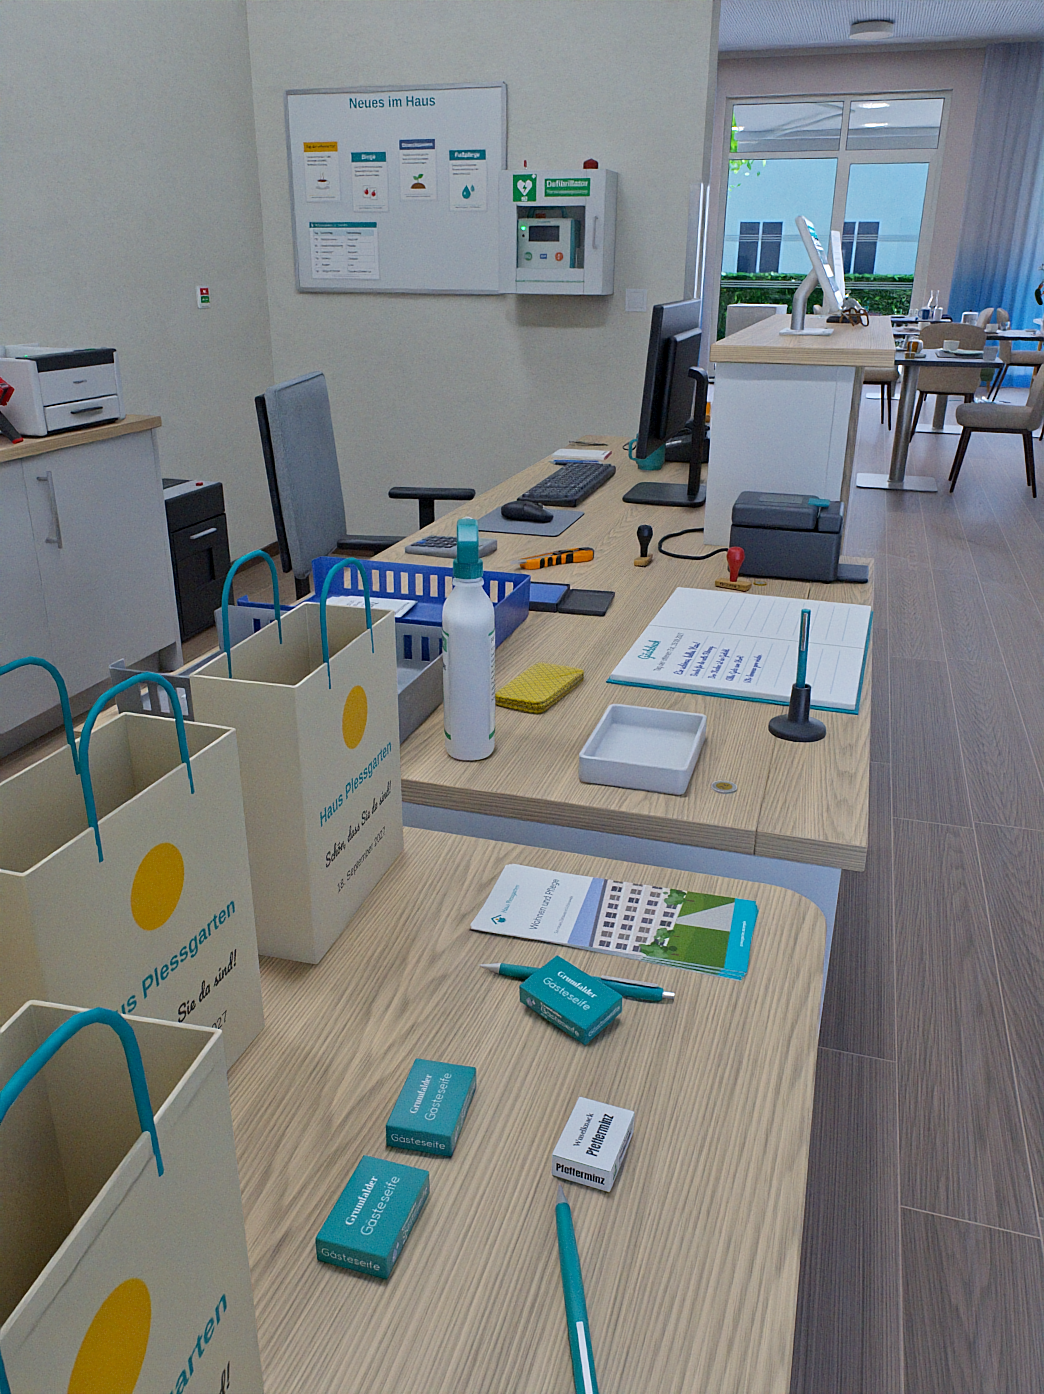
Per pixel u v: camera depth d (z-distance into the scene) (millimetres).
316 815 770
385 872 923
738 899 881
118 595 3167
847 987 1999
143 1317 357
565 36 3911
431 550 1947
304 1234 579
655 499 2379
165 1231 367
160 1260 365
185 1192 379
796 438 1931
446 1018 746
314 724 751
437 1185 611
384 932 841
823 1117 1694
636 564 1896
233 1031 695
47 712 3040
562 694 1320
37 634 2865
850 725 1250
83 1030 411
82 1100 425
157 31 3721
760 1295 547
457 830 1118
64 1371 314
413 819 1129
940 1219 1514
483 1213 593
